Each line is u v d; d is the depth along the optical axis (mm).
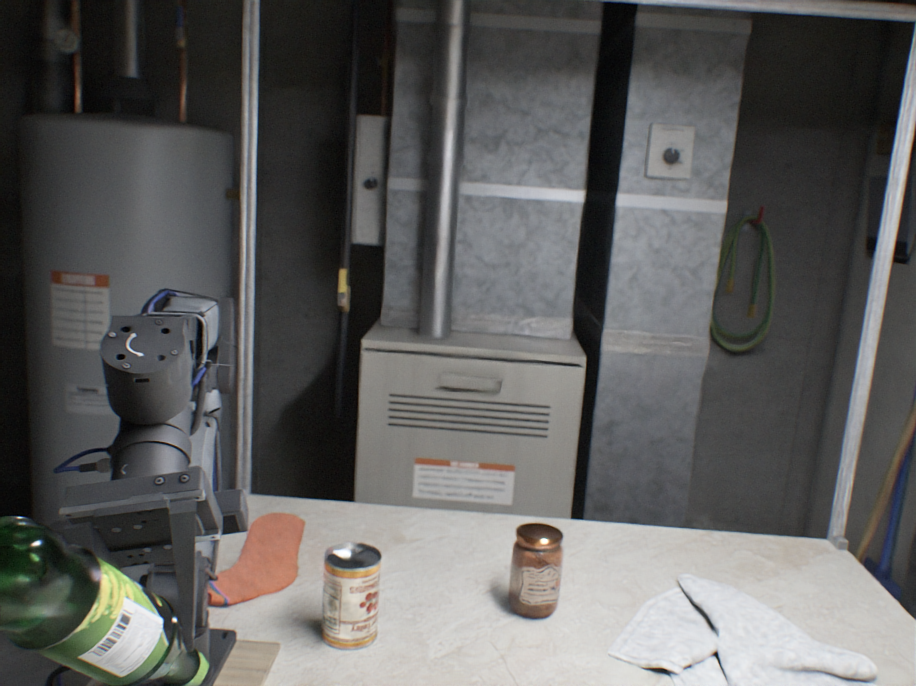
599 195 2182
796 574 1281
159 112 2589
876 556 2293
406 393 1895
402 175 2009
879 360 2360
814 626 1127
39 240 2103
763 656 985
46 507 2256
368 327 2700
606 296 1935
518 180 2000
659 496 2021
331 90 2555
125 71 2212
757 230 2589
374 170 2088
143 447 619
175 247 2146
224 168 2267
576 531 1384
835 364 2647
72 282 2087
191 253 2185
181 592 574
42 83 2463
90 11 2537
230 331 937
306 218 2637
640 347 1947
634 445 1997
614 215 1906
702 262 1903
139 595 523
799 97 2505
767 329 2562
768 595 1206
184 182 2131
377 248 2647
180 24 2189
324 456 2795
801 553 1360
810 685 962
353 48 1835
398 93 1971
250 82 1285
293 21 2519
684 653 1000
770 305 2545
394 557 1243
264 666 934
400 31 1942
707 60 1815
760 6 1237
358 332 2705
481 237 2031
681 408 1974
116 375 587
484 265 2045
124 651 508
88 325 2105
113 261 2080
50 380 2165
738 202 2574
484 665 982
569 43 1933
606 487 2021
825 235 2583
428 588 1157
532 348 1927
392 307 2073
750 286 2624
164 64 2559
